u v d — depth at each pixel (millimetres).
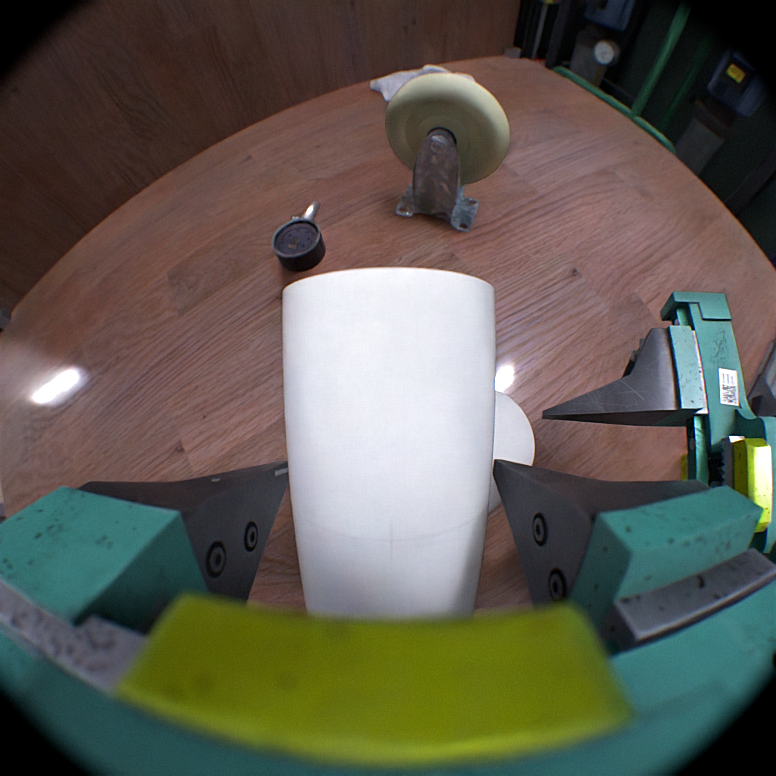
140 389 311
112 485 58
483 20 403
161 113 333
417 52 443
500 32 439
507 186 358
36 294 388
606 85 1181
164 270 358
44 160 259
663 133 1150
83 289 370
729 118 470
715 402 96
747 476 69
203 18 238
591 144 387
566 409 129
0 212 255
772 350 256
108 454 292
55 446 300
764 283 299
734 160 849
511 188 356
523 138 390
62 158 279
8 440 309
